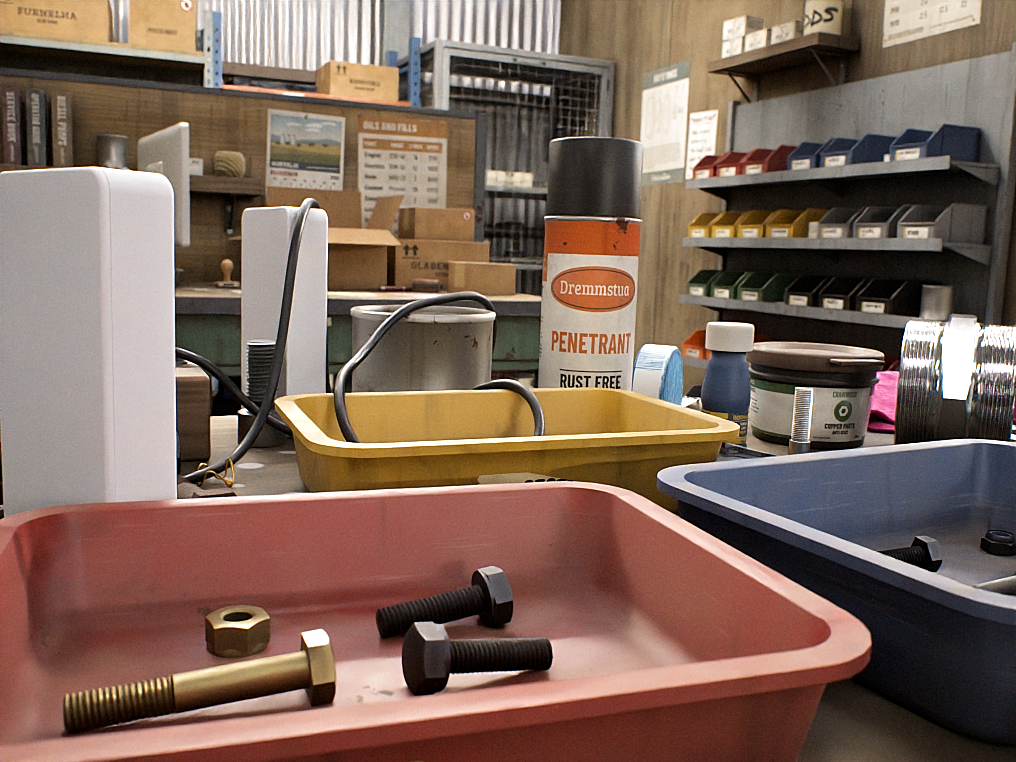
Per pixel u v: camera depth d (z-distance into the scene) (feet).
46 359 1.077
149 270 1.042
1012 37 9.155
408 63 16.281
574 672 0.898
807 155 10.656
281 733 0.540
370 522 1.060
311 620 0.999
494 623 0.989
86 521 0.964
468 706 0.581
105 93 8.670
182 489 1.344
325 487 1.337
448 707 0.579
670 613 0.958
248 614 0.940
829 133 11.354
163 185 1.048
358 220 9.516
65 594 0.950
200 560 1.000
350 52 16.894
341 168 9.651
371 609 1.036
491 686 0.863
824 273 11.494
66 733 0.751
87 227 1.005
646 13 15.218
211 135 9.098
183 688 0.772
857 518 1.310
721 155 13.495
